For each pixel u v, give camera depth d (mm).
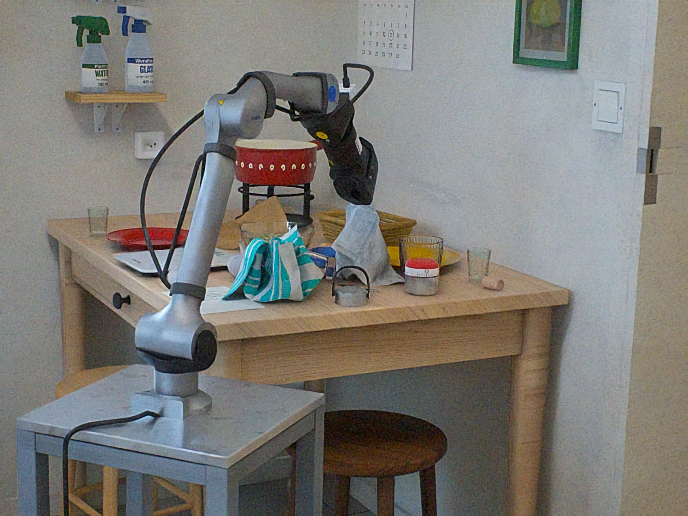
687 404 2339
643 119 2179
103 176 3039
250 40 3140
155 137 3043
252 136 1906
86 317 2993
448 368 2849
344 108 2141
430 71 2826
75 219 2989
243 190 2995
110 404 1886
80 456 1784
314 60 3230
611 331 2299
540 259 2503
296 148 3011
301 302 2235
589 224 2356
